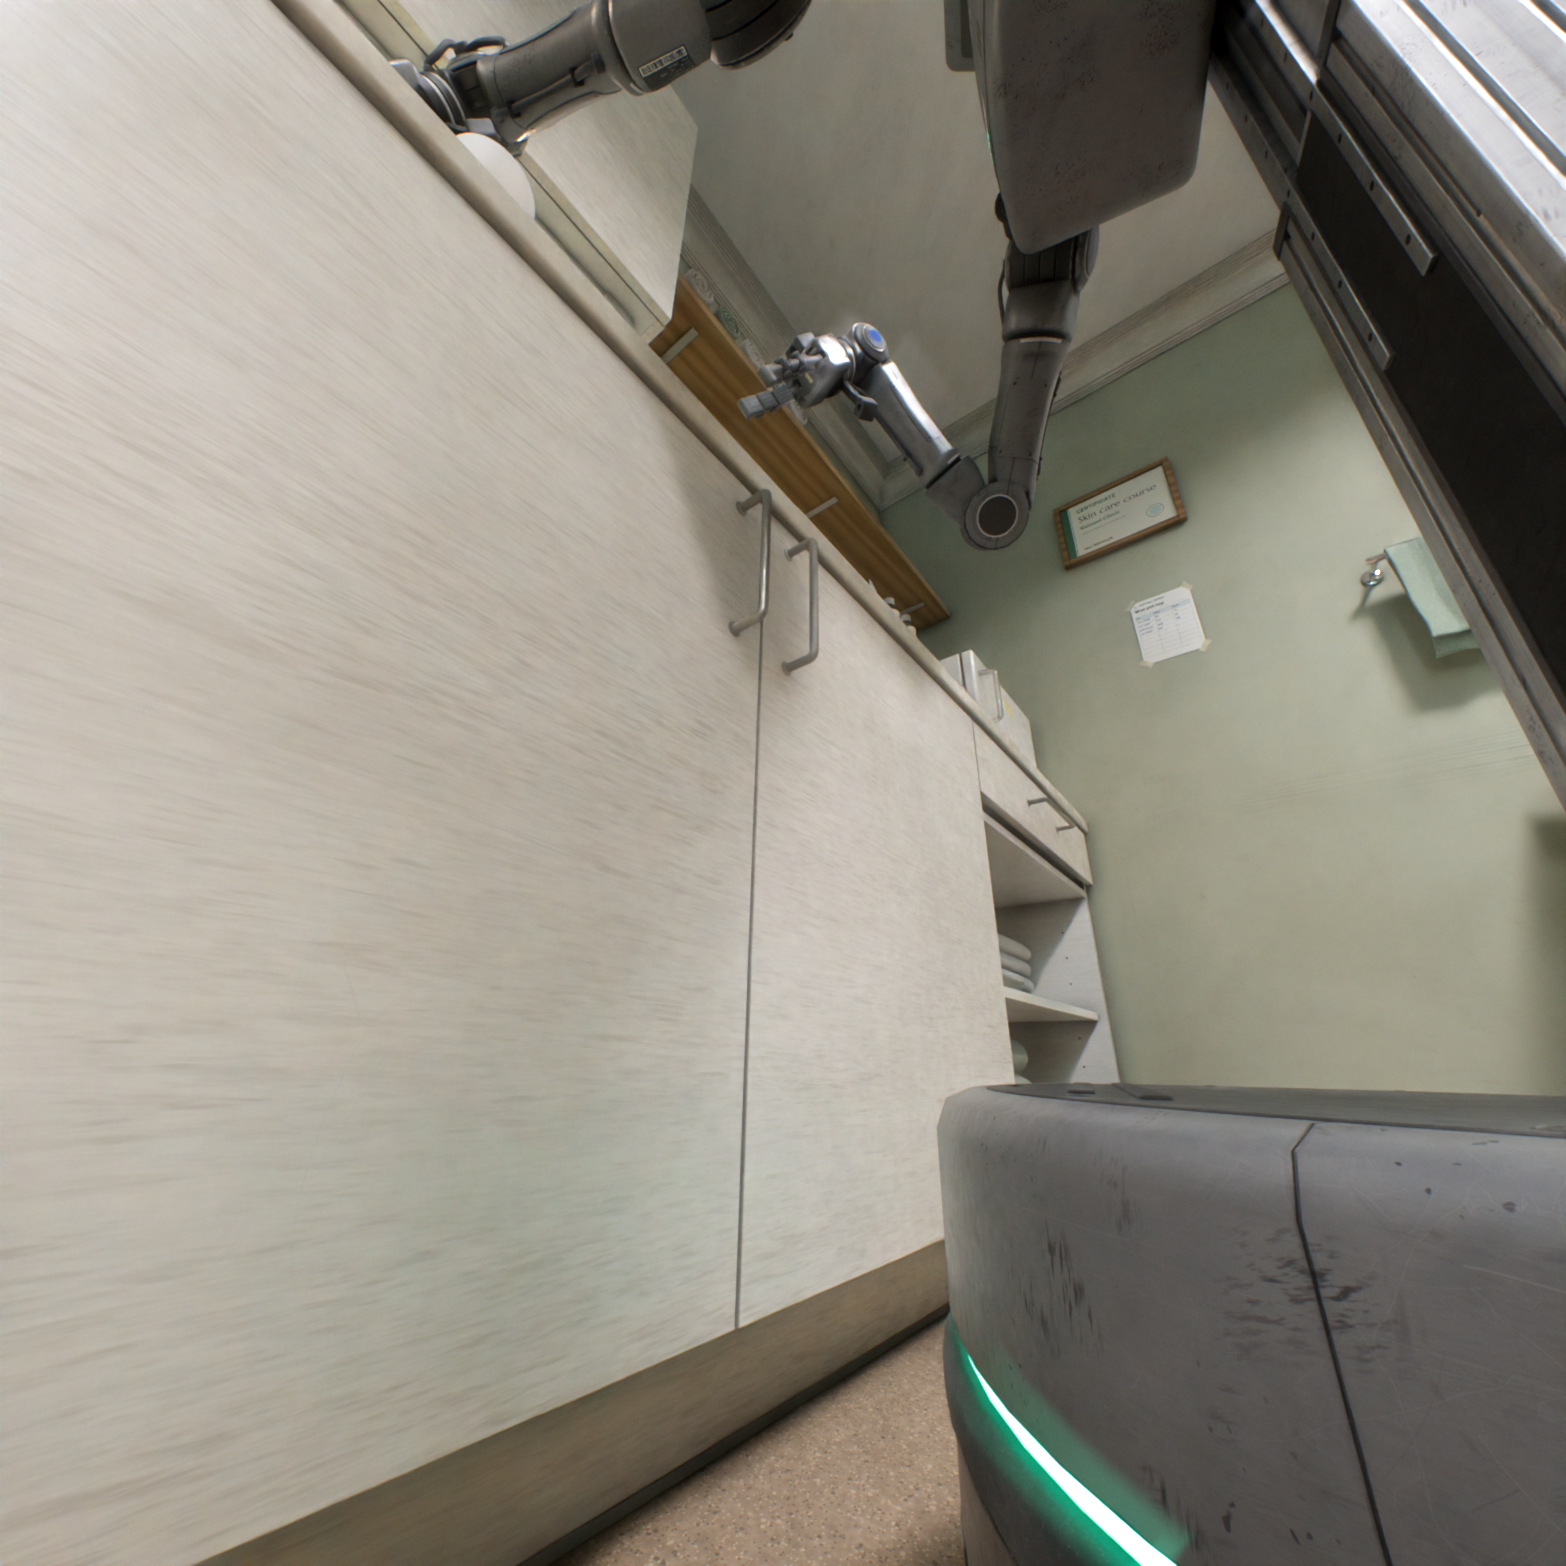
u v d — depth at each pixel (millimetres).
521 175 557
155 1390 221
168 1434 221
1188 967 1465
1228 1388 121
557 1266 339
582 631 459
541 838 393
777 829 592
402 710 343
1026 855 1313
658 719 500
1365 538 1521
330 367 357
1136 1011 1501
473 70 599
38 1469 199
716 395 1504
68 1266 212
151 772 258
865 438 2454
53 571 249
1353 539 1536
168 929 251
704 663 564
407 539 369
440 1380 287
